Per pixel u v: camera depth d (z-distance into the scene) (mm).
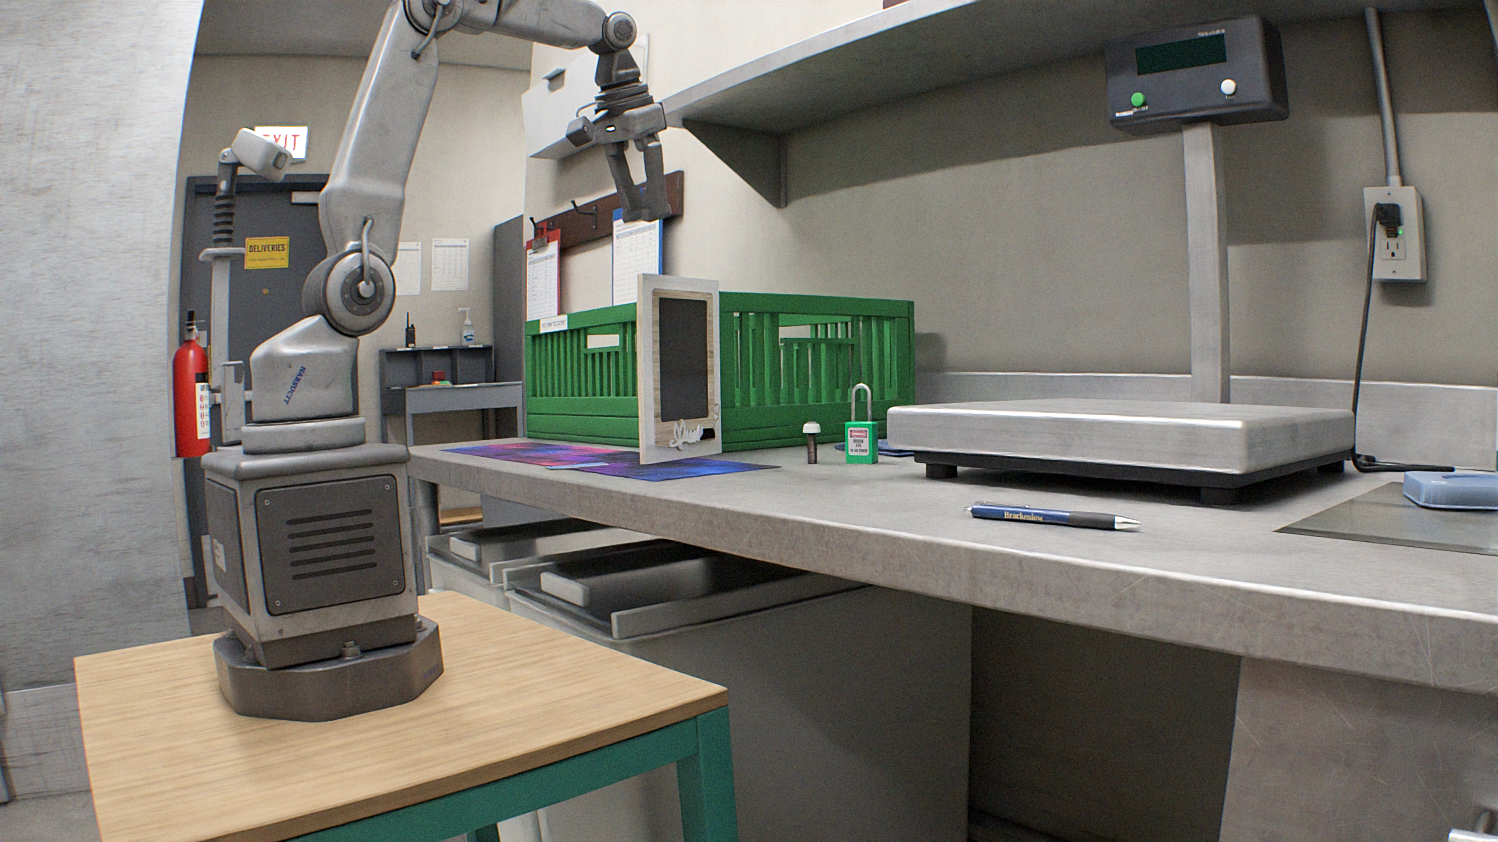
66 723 1631
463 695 739
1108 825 1400
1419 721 413
